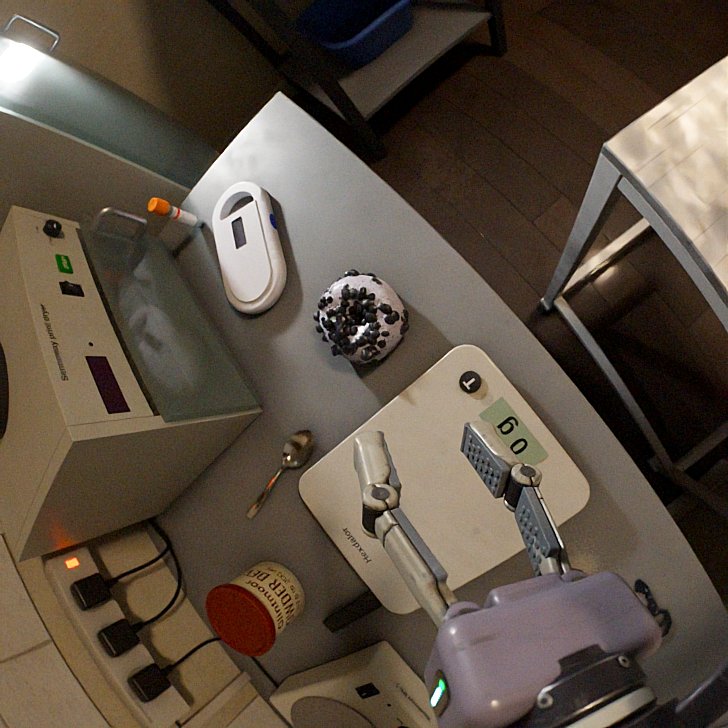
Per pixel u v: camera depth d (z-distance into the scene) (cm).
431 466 31.5
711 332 88.3
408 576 10.1
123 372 27.6
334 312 33.2
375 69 103.3
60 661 26.3
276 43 114.6
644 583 25.8
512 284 110.9
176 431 29.5
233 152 41.9
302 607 37.5
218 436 37.0
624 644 6.2
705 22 76.7
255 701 39.8
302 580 38.2
